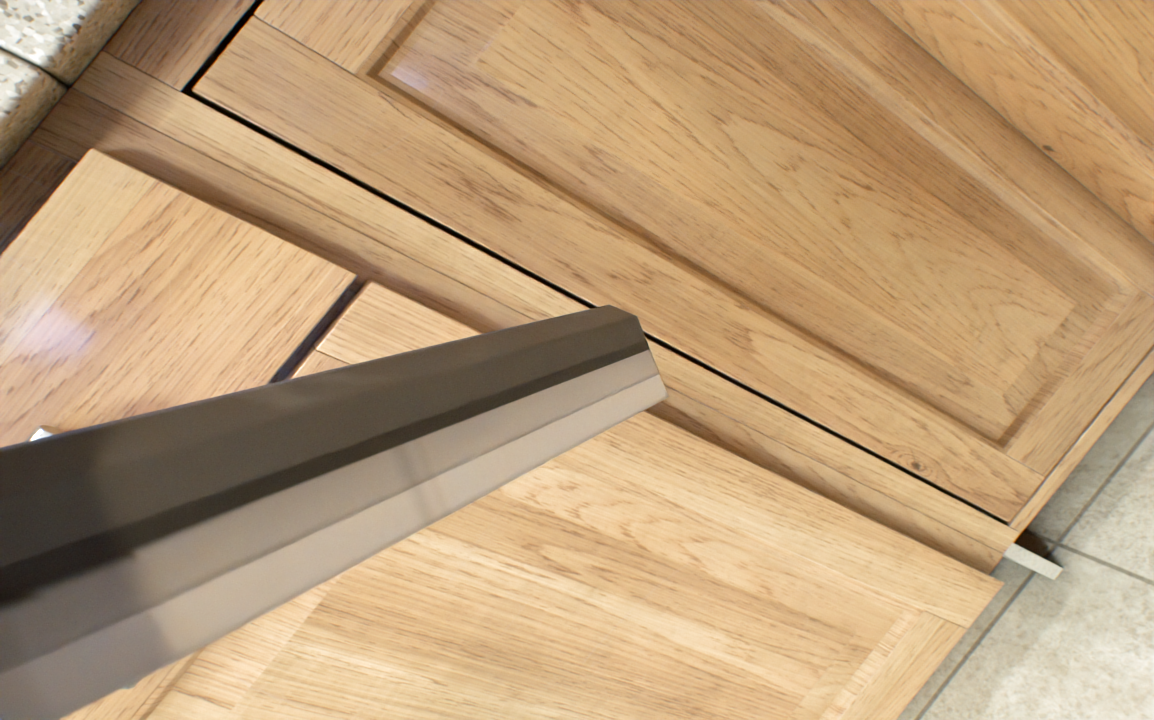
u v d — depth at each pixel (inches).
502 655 21.58
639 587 22.51
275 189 17.56
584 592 21.95
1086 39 18.88
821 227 22.44
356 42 17.36
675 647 23.46
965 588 26.79
